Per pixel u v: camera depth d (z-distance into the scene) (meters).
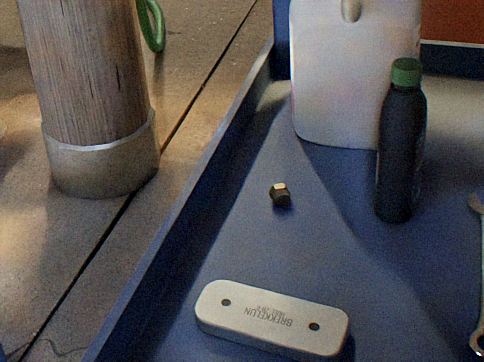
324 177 0.894
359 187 0.865
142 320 0.756
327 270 0.765
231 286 0.753
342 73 0.874
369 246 0.781
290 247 0.806
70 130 1.152
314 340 0.673
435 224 0.786
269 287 0.763
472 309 0.680
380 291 0.726
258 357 0.691
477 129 0.908
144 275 0.748
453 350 0.647
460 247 0.750
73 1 1.032
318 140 0.941
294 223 0.837
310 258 0.785
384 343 0.672
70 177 1.202
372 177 0.875
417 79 0.725
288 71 1.101
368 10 0.833
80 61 1.080
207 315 0.726
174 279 0.802
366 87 0.870
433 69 1.027
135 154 1.172
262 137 0.989
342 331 0.674
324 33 0.859
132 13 1.101
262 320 0.706
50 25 1.060
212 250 0.828
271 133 0.993
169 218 0.812
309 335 0.679
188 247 0.840
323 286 0.748
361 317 0.704
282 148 0.960
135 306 0.737
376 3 0.835
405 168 0.755
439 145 0.898
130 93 1.132
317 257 0.784
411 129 0.732
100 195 1.198
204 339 0.723
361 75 0.865
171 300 0.776
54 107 1.144
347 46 0.853
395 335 0.676
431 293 0.708
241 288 0.747
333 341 0.667
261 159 0.949
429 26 1.298
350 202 0.846
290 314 0.705
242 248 0.820
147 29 1.420
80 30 1.054
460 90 0.986
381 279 0.739
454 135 0.908
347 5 0.826
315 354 0.660
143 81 1.164
